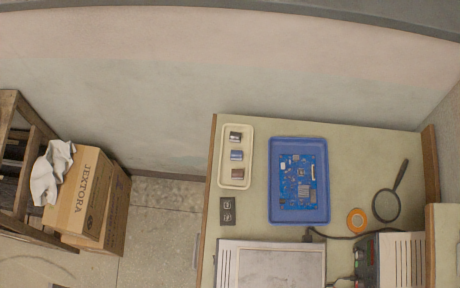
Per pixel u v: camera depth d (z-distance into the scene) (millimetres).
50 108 1150
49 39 804
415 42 689
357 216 883
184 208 1670
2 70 942
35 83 1002
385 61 765
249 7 646
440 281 456
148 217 1657
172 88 974
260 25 718
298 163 927
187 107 1064
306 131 963
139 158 1501
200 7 687
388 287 673
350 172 923
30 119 1142
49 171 1175
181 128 1197
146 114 1129
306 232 839
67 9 706
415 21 613
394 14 617
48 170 1174
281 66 837
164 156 1449
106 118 1182
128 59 866
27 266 1572
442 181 837
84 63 893
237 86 936
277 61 822
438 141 876
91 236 1265
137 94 1020
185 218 1654
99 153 1281
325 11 629
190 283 1555
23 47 836
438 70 757
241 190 913
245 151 945
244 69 865
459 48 673
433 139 885
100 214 1340
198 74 903
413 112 944
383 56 750
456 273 458
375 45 722
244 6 645
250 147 937
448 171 810
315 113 1019
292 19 691
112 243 1446
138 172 1677
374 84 852
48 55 866
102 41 806
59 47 833
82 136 1348
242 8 650
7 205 1552
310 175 915
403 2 629
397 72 793
